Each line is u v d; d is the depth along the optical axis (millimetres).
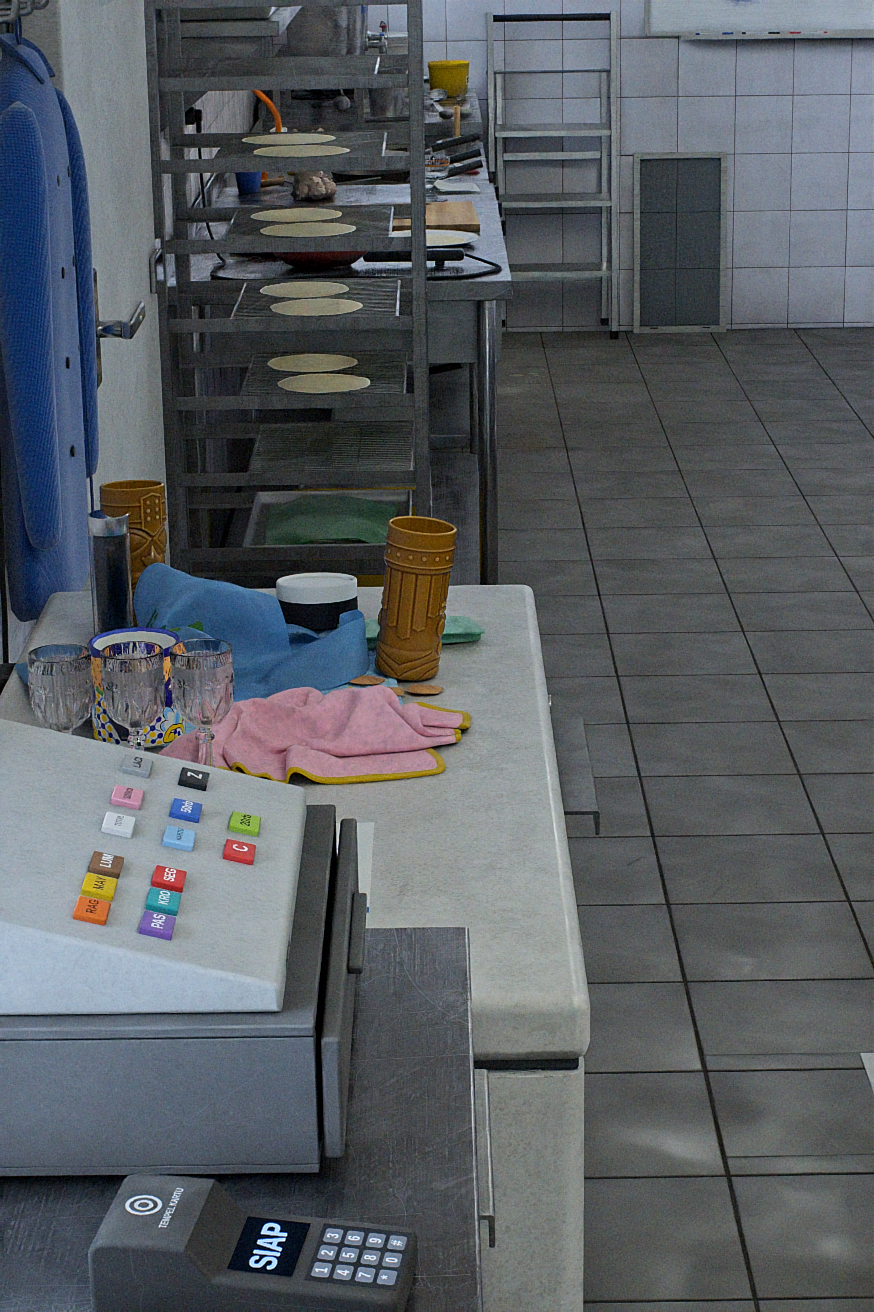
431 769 2395
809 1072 3633
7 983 1502
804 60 8778
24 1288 1420
